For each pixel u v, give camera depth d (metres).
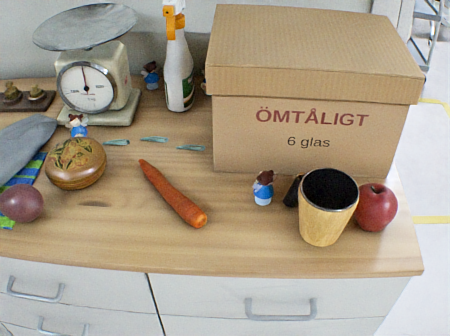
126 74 0.770
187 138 0.755
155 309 0.669
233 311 0.657
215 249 0.586
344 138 0.634
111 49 0.721
